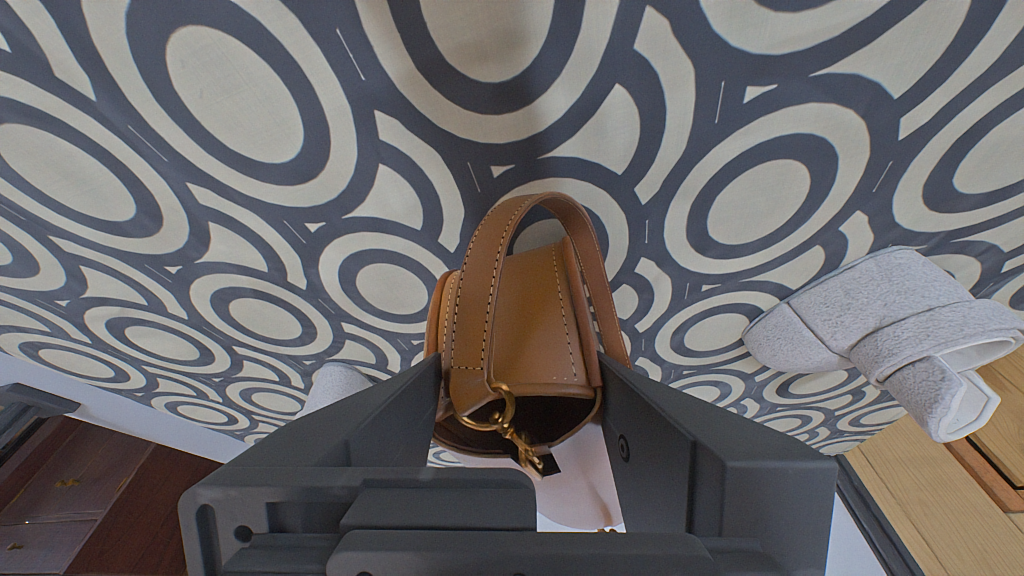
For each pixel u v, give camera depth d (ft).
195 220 0.643
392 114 0.497
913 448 1.990
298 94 0.478
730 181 0.577
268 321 0.888
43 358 1.037
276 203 0.614
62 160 0.553
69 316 0.874
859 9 0.405
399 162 0.554
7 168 0.564
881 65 0.449
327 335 0.936
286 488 0.172
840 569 1.547
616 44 0.432
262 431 1.520
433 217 0.636
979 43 0.430
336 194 0.599
